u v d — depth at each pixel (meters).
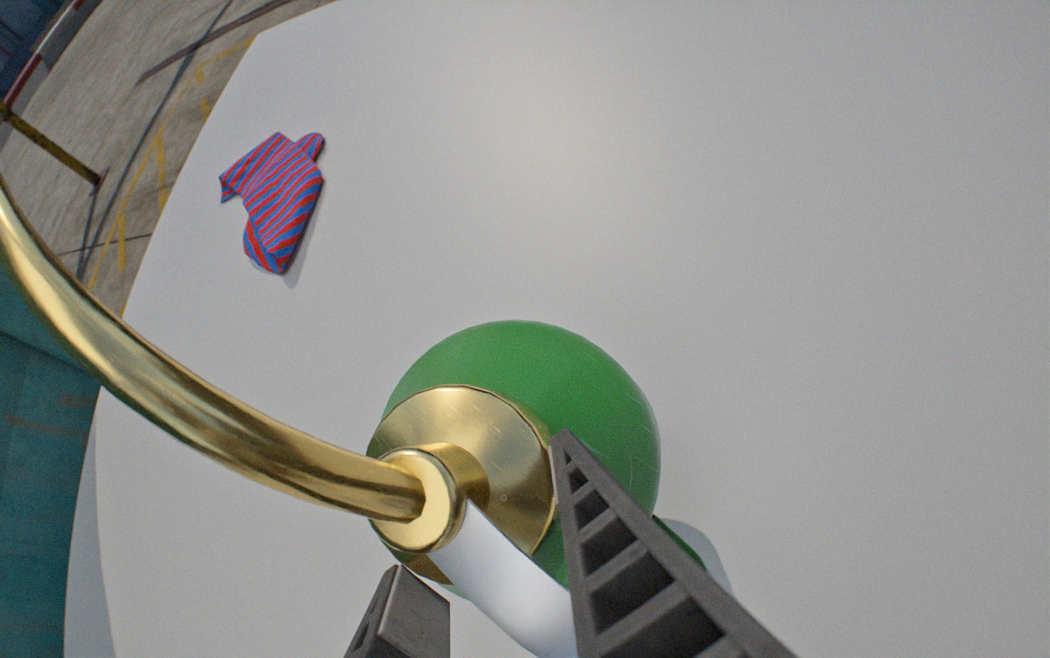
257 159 0.451
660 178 0.302
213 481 0.353
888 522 0.201
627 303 0.285
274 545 0.315
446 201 0.354
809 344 0.242
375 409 0.320
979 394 0.198
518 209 0.331
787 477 0.227
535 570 0.083
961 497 0.188
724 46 0.319
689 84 0.318
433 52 0.422
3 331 0.393
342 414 0.328
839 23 0.292
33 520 0.423
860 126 0.265
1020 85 0.224
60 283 0.056
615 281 0.291
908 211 0.240
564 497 0.081
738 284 0.266
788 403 0.238
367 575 0.286
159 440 0.393
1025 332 0.194
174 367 0.063
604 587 0.058
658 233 0.291
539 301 0.304
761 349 0.251
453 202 0.352
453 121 0.380
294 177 0.408
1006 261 0.208
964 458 0.193
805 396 0.236
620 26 0.357
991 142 0.227
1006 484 0.179
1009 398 0.190
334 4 0.537
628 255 0.294
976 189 0.225
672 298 0.277
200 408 0.063
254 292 0.399
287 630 0.292
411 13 0.462
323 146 0.430
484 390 0.110
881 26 0.279
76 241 2.700
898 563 0.192
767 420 0.239
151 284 0.475
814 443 0.227
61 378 0.471
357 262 0.366
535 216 0.324
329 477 0.074
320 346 0.353
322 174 0.416
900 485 0.204
